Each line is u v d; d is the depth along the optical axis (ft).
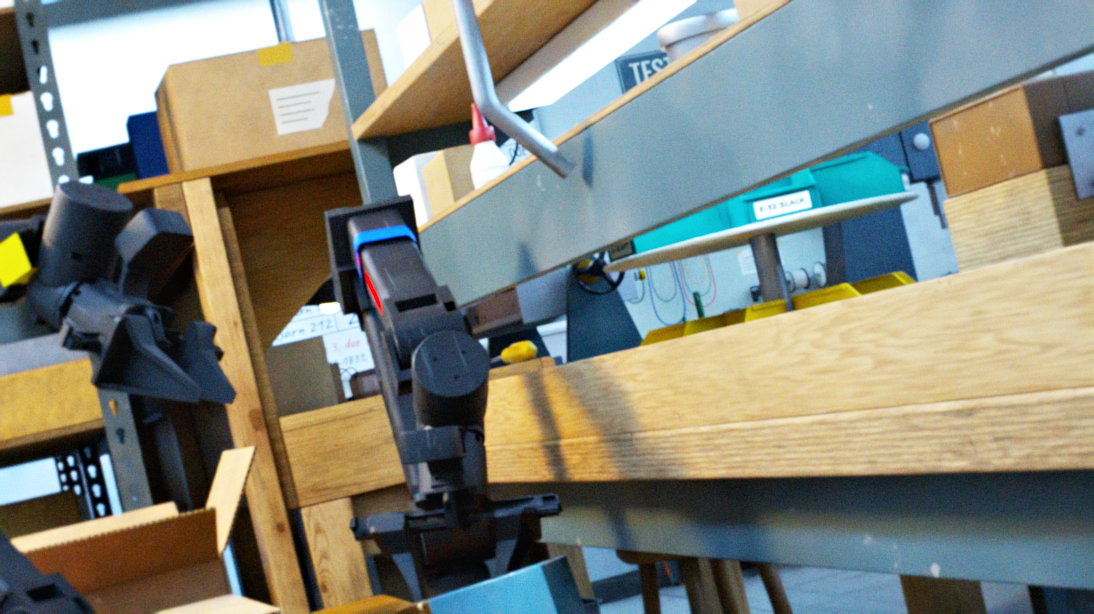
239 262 8.353
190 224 8.275
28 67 8.127
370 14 24.429
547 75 6.738
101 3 23.480
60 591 5.141
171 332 4.858
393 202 5.979
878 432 3.786
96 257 4.860
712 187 4.466
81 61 23.336
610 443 5.464
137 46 23.551
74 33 23.347
